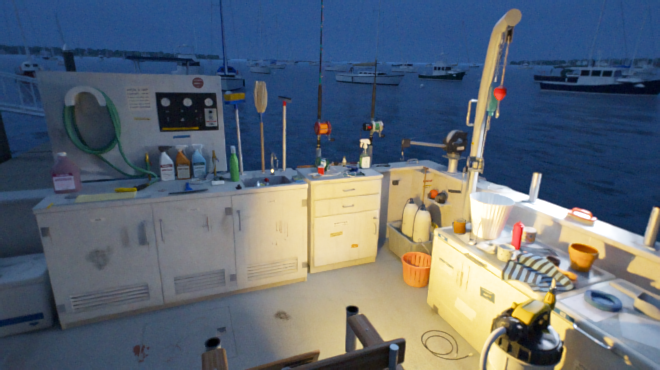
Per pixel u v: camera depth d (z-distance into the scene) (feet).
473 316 7.453
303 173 10.062
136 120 8.546
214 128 9.232
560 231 7.928
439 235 8.252
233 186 8.643
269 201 8.720
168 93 8.627
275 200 8.771
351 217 10.062
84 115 8.143
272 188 8.659
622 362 4.864
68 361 6.999
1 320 7.521
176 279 8.394
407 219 11.145
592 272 6.682
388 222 12.497
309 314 8.472
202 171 9.205
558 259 6.696
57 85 7.819
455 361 7.186
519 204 8.747
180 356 7.153
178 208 7.970
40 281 7.611
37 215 7.029
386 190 12.095
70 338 7.591
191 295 8.643
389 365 3.114
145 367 6.879
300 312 8.536
